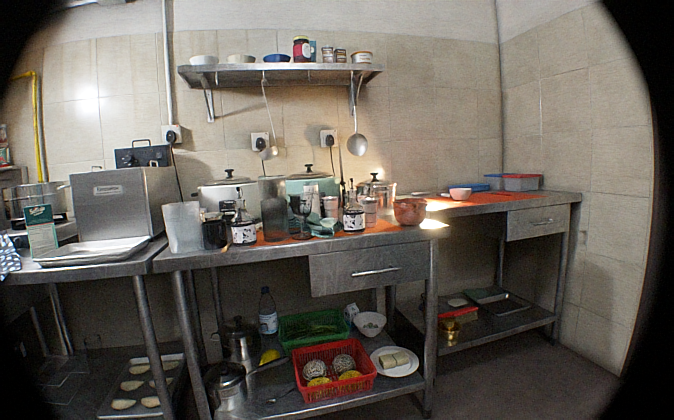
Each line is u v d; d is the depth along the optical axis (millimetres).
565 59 1350
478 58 1749
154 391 1117
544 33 1439
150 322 873
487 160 1850
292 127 1558
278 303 1662
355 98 1345
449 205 1251
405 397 1295
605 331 1253
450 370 1443
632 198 1113
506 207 1260
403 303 1793
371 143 1665
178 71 1172
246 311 1627
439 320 1469
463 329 1456
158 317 1524
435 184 1786
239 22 1436
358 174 1671
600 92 1200
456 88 1740
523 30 1575
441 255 1859
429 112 1719
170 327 1545
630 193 1121
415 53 1655
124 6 1300
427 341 1104
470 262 1917
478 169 1843
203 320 1580
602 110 1206
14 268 735
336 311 1598
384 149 1686
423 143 1735
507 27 1685
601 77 1180
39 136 1281
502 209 1256
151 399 1033
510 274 1892
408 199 1114
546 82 1486
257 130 1520
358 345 1279
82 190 955
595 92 1225
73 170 1343
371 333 1428
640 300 1069
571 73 1332
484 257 1938
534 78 1558
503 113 1824
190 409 1271
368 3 1566
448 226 1014
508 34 1688
